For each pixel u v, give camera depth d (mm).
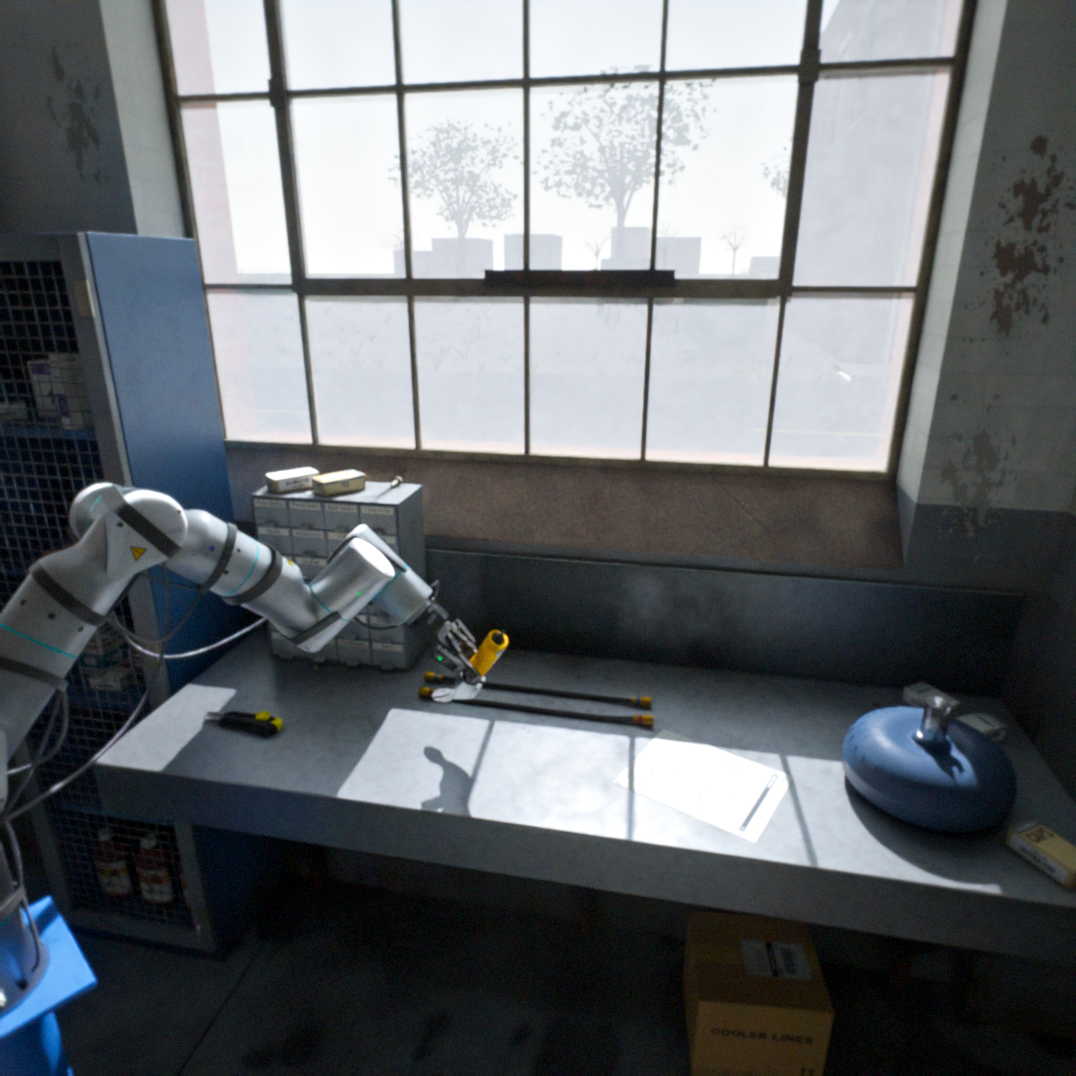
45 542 1969
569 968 2066
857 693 1733
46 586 945
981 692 1718
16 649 922
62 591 947
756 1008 1694
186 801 1470
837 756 1506
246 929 2188
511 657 1894
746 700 1704
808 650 1770
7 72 1722
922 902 1205
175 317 1708
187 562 1128
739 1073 1767
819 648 1763
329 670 1831
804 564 1721
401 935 2168
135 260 1575
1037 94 1350
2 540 1848
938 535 1639
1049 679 1601
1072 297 1442
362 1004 1963
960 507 1610
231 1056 1833
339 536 1741
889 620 1707
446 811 1351
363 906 2267
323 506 1729
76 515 1062
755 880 1257
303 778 1439
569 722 1620
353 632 1822
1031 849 1229
